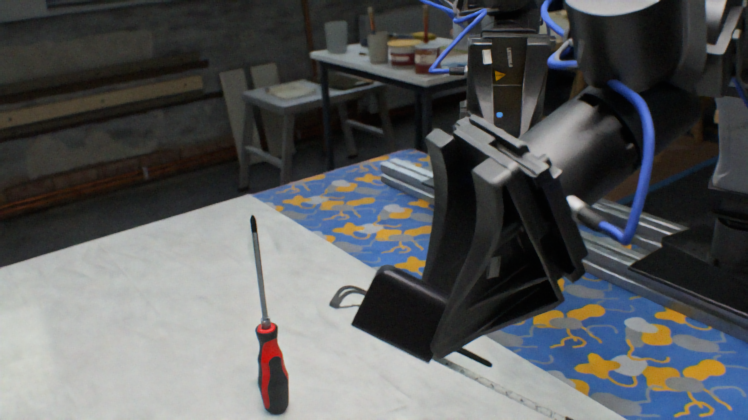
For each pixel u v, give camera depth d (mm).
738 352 779
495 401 722
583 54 352
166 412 724
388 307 393
